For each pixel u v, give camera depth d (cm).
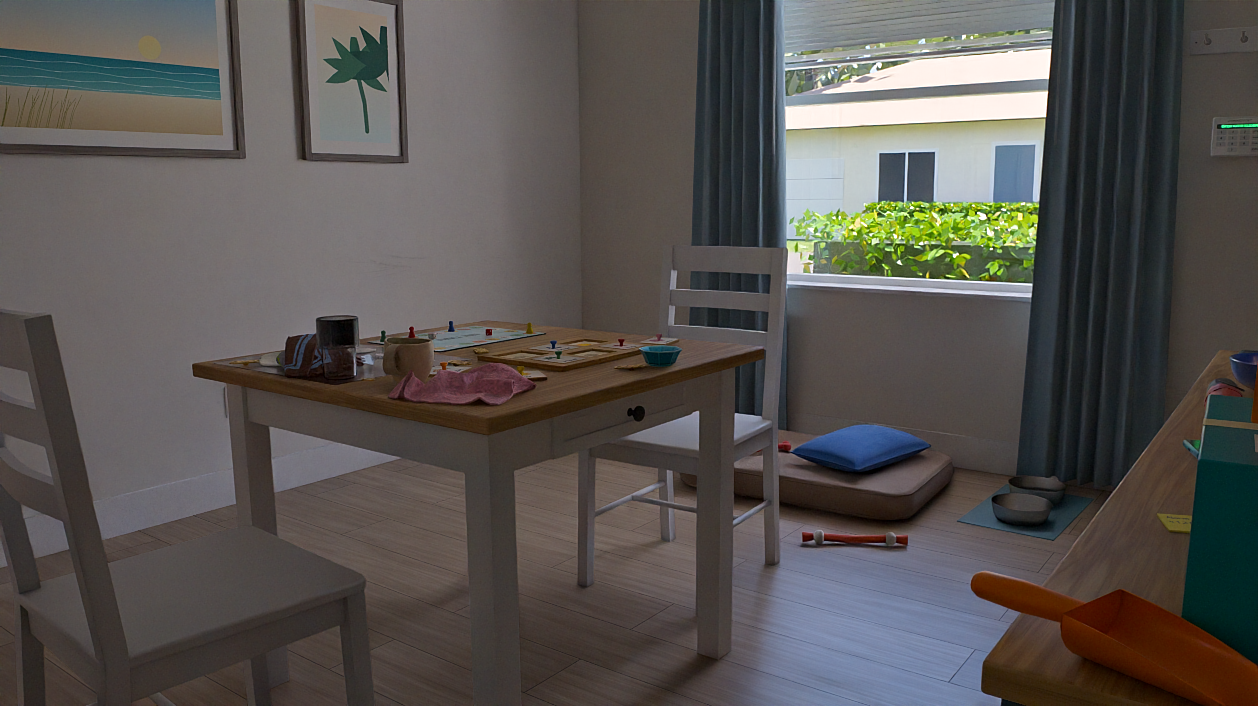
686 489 363.0
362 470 391.3
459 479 378.0
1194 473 109.0
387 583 274.6
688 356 207.5
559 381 179.8
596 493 358.9
